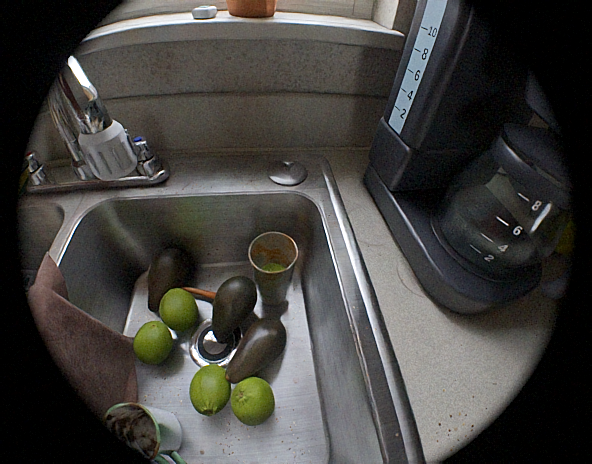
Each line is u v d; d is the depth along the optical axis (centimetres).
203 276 46.9
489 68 21.0
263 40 33.2
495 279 24.9
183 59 33.4
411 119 26.5
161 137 40.3
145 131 38.9
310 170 41.7
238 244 45.5
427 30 21.5
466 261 26.2
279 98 38.3
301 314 43.6
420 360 23.3
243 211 39.7
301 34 30.8
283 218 42.2
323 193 38.1
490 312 27.0
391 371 22.2
